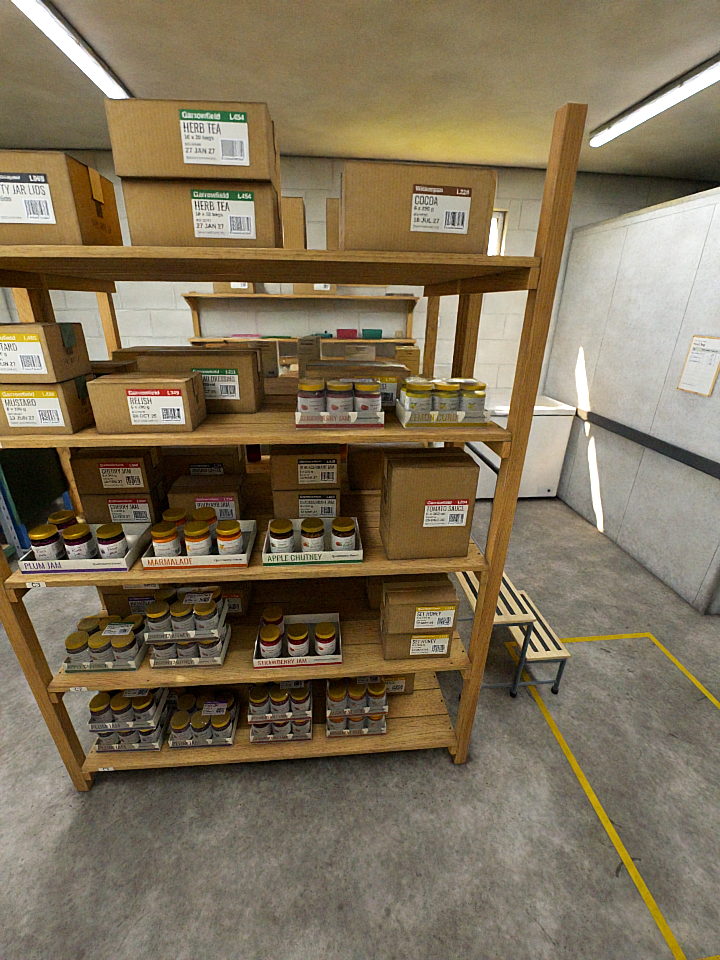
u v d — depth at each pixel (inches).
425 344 72.57
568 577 103.97
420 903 45.99
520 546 117.33
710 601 89.63
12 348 34.21
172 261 34.30
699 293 90.51
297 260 32.78
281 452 51.63
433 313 69.84
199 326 136.23
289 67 75.16
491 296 141.96
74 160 30.91
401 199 32.75
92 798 55.39
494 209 132.28
